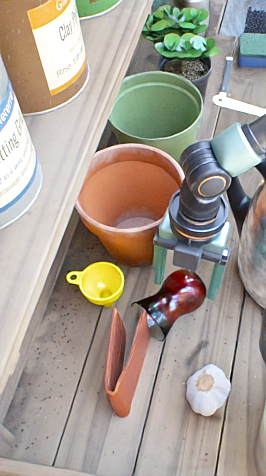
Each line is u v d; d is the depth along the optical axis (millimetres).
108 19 532
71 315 802
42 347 774
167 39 916
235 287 837
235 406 742
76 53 450
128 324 798
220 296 828
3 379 352
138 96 914
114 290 787
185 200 612
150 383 754
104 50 508
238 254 805
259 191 689
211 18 1179
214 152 579
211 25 1165
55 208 412
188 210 620
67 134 452
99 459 699
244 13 1324
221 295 829
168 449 709
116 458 701
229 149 562
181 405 739
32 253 391
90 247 864
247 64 1094
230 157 564
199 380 681
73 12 430
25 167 389
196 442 715
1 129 348
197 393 675
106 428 720
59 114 463
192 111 906
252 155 564
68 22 425
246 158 565
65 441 709
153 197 853
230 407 741
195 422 728
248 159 566
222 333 796
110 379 679
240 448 713
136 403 739
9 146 362
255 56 1077
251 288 780
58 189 422
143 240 743
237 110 952
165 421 727
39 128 454
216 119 1023
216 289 763
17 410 727
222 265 711
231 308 818
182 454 706
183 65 985
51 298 815
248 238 728
